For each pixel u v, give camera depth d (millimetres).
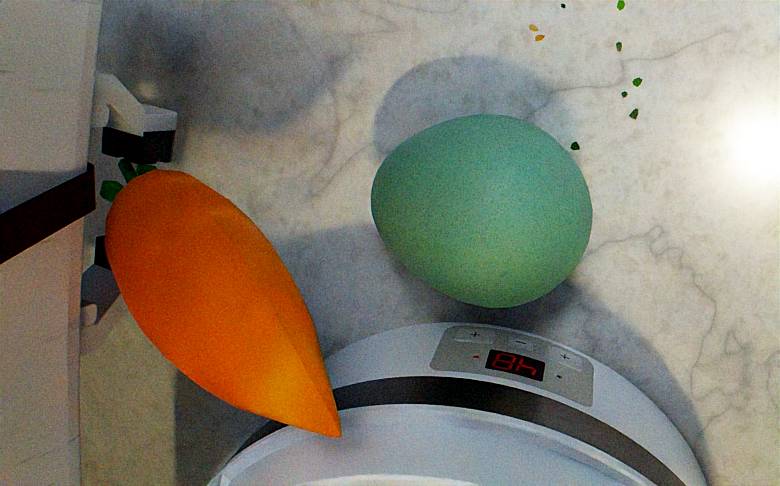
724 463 362
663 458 298
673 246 312
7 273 159
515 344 300
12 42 147
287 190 282
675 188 302
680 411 347
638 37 276
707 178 302
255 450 244
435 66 271
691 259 316
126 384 308
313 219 289
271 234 289
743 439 357
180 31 251
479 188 235
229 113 267
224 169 275
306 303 303
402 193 240
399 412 244
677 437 334
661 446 305
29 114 157
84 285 211
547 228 245
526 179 241
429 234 238
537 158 246
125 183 271
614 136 290
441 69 271
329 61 264
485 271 242
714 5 274
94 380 305
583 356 319
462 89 276
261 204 283
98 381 306
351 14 259
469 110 279
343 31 261
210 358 175
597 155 293
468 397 257
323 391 179
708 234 312
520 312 317
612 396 305
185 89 260
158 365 306
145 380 309
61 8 159
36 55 155
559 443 256
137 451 324
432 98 275
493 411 254
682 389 342
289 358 178
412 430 243
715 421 351
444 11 263
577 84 280
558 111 284
